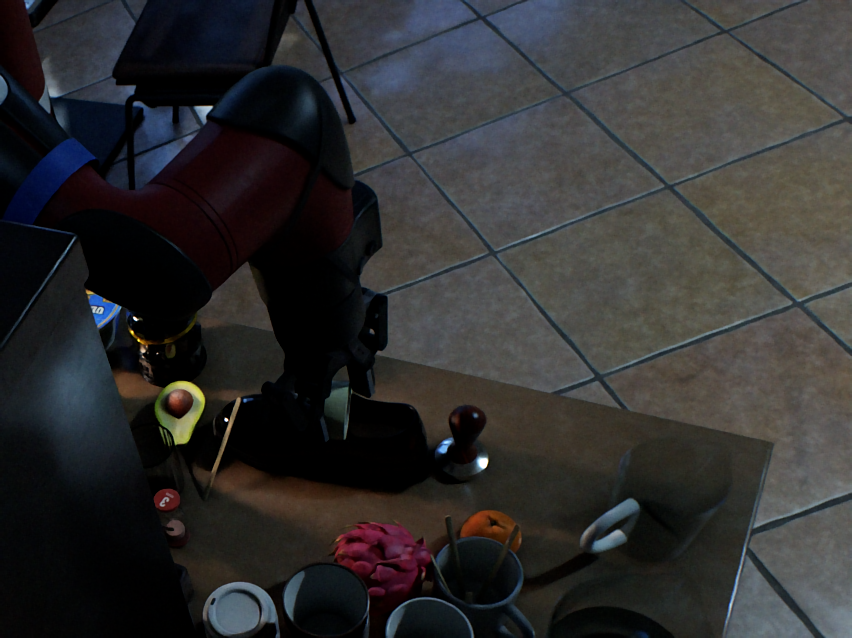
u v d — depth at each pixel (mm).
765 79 2415
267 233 626
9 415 465
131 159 2565
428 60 2799
